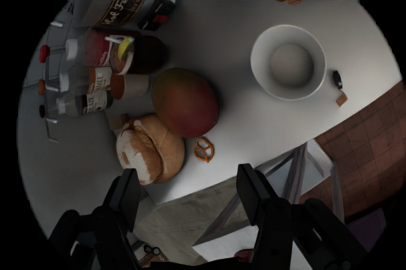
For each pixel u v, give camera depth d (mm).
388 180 774
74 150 455
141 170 371
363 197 923
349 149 939
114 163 555
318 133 261
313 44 184
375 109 768
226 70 313
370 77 184
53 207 314
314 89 190
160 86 281
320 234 57
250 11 253
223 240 508
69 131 463
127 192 83
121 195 77
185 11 313
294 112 274
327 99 238
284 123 288
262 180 101
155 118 386
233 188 1521
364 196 917
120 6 217
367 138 846
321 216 63
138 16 273
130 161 372
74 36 382
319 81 189
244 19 264
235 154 354
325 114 246
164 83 277
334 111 236
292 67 250
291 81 258
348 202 1004
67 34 349
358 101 208
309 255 61
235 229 480
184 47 341
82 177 440
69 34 356
